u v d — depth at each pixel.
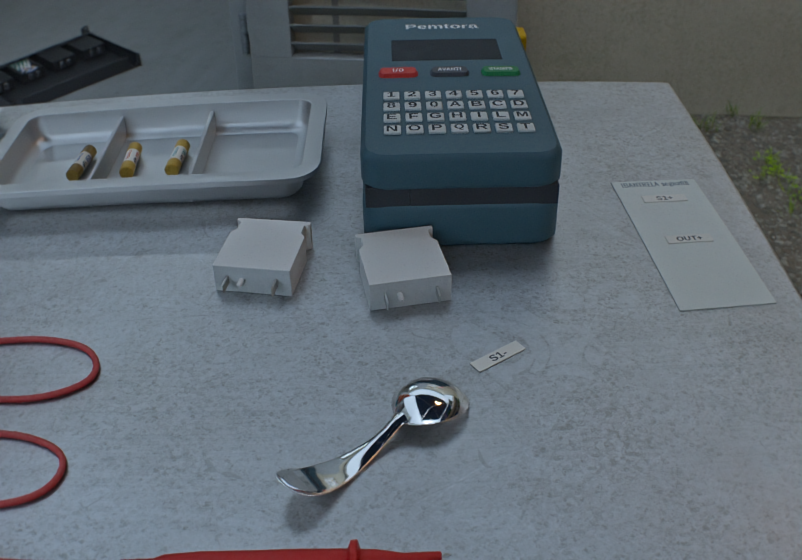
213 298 0.505
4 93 2.484
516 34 0.653
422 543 0.367
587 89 0.720
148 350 0.469
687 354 0.458
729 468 0.393
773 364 0.449
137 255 0.541
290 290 0.502
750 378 0.441
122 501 0.386
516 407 0.431
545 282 0.510
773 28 2.109
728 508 0.375
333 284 0.513
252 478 0.398
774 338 0.465
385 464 0.404
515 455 0.406
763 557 0.352
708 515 0.372
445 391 0.418
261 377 0.451
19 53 2.749
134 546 0.366
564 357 0.459
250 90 0.730
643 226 0.554
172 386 0.447
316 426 0.423
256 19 2.029
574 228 0.554
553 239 0.545
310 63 2.078
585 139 0.649
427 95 0.563
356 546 0.348
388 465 0.403
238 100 0.656
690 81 2.203
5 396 0.436
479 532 0.371
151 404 0.437
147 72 2.543
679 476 0.391
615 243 0.540
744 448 0.403
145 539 0.370
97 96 2.423
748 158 2.067
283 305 0.498
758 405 0.425
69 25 2.935
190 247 0.546
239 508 0.384
